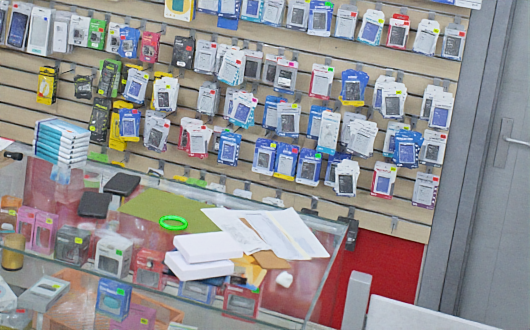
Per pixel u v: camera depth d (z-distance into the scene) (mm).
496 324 3423
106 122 3624
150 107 3647
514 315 3399
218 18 3402
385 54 3335
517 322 3398
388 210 3387
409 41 3303
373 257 3443
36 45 3686
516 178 3349
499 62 3220
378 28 3185
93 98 3723
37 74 3801
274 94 3481
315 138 3348
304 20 3307
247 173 3546
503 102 3337
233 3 3342
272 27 3458
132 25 3637
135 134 3518
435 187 3228
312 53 3433
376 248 3436
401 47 3209
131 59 3653
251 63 3393
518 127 3329
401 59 3318
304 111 3451
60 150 2451
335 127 3268
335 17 3378
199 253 1906
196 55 3461
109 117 3708
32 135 3828
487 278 3417
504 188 3366
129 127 3517
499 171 3366
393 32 3212
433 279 3373
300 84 3446
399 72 3322
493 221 3390
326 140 3286
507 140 3286
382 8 3322
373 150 3390
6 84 3859
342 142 3319
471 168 3286
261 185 3534
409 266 3403
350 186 3217
